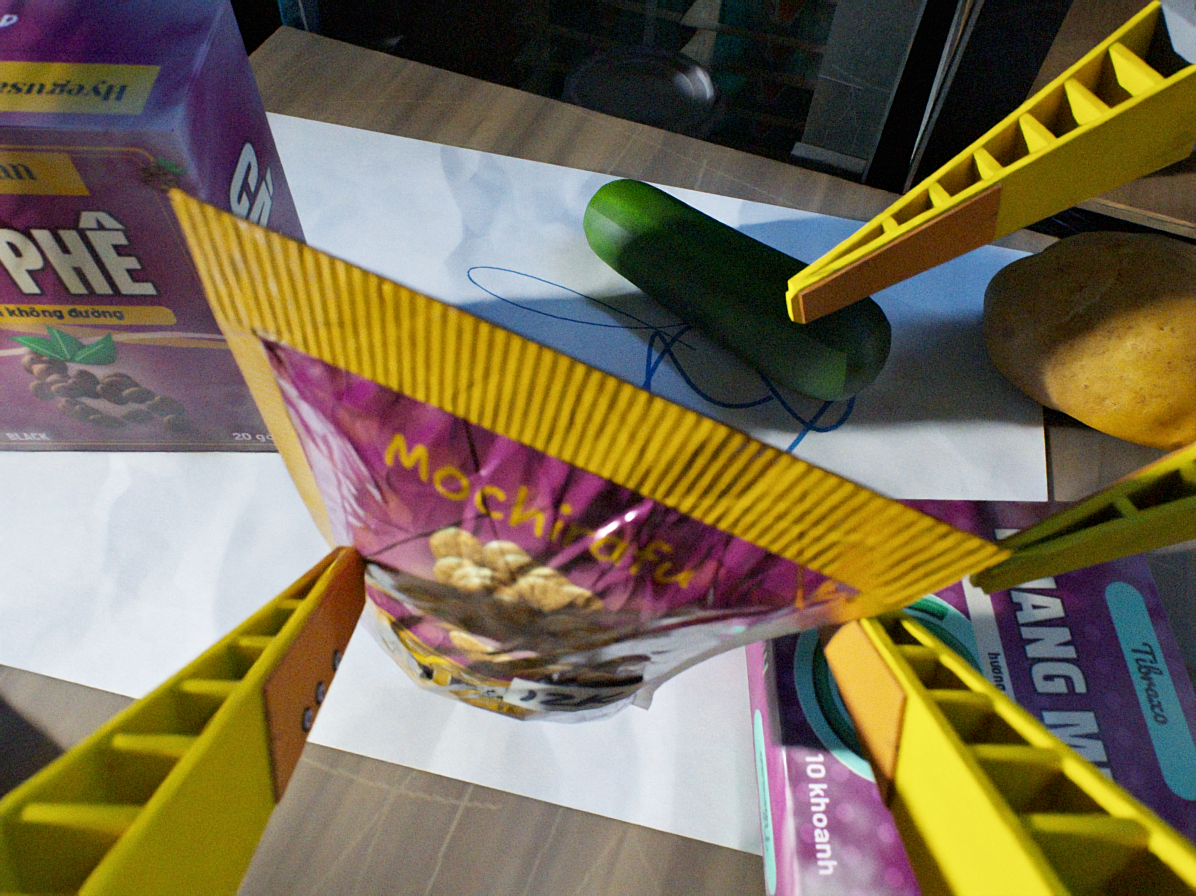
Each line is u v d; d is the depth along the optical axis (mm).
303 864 270
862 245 211
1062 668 268
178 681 120
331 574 157
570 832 278
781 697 260
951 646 271
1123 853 96
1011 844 93
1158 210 463
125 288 273
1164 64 217
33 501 334
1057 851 96
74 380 310
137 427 334
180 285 273
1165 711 262
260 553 326
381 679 302
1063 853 96
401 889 267
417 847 274
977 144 209
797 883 233
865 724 139
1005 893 94
